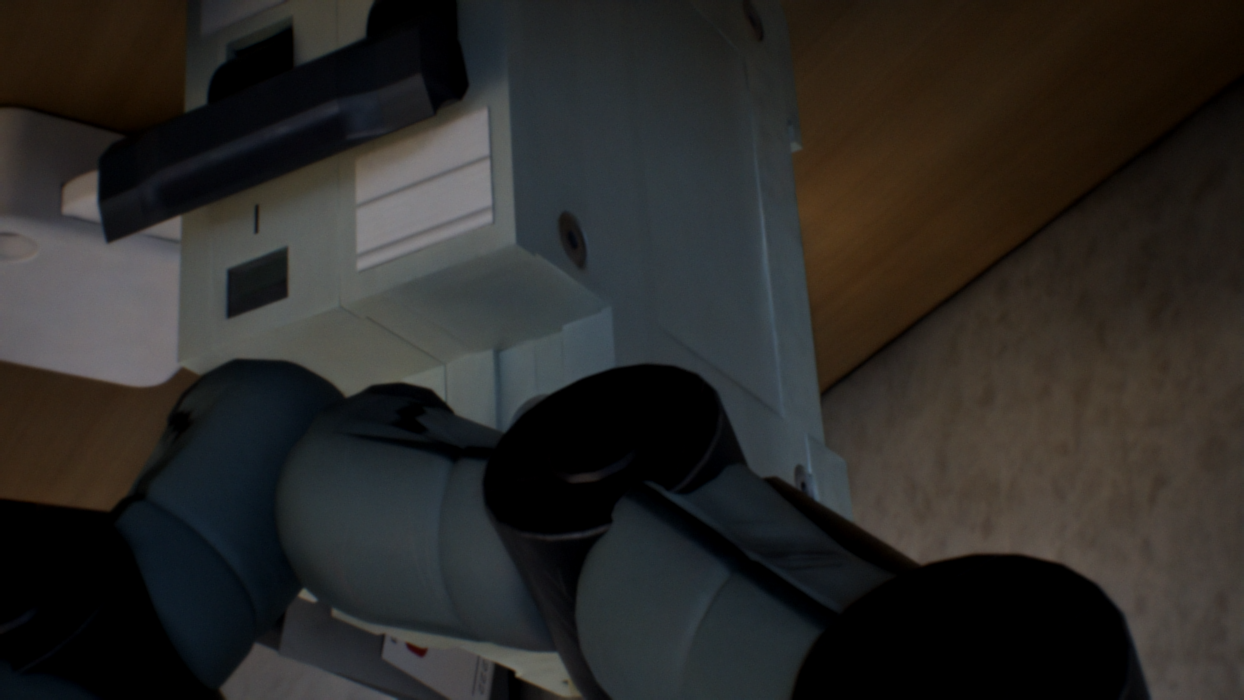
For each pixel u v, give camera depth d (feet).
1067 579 0.357
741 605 0.383
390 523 0.459
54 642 0.451
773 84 0.774
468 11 0.605
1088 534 0.984
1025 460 1.033
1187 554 0.924
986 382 1.071
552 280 0.589
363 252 0.591
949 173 0.966
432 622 0.466
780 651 0.372
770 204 0.737
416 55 0.557
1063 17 0.862
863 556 0.420
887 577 0.390
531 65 0.603
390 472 0.463
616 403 0.448
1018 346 1.052
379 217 0.593
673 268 0.652
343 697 1.568
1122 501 0.967
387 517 0.460
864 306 1.079
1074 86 0.909
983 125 0.932
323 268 0.598
